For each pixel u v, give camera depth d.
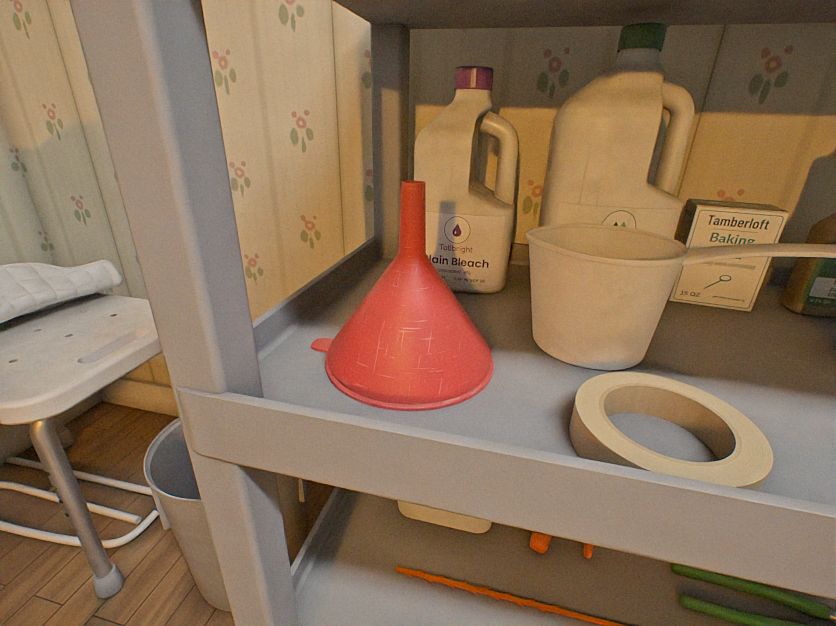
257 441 0.281
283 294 0.835
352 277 0.566
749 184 0.575
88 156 0.815
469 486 0.251
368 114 0.658
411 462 0.255
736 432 0.263
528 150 0.624
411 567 0.550
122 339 0.629
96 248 0.905
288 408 0.265
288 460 0.281
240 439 0.284
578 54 0.563
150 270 0.247
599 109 0.423
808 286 0.484
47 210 0.895
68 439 0.941
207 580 0.608
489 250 0.499
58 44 0.737
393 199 0.615
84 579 0.680
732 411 0.283
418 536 0.592
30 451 0.930
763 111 0.540
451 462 0.247
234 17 0.649
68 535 0.749
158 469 0.602
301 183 0.732
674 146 0.465
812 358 0.403
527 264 0.641
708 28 0.520
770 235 0.465
